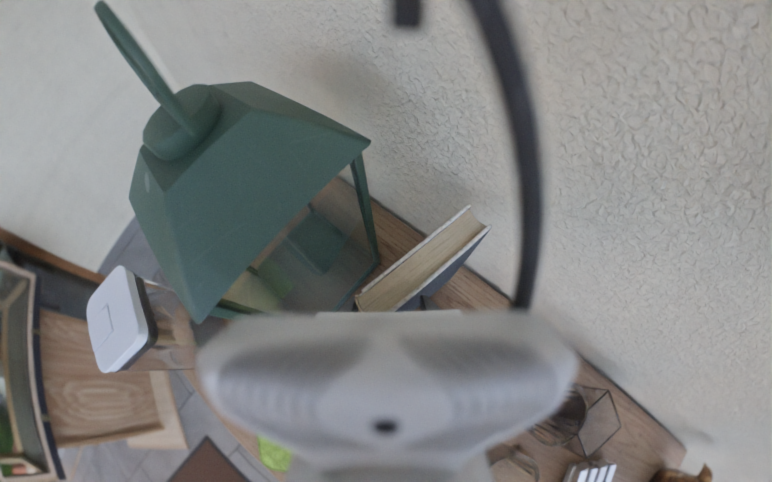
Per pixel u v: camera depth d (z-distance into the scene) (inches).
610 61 3.30
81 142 24.59
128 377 38.60
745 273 2.63
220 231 5.27
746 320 2.82
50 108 16.01
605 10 2.51
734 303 3.23
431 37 5.97
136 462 36.67
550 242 9.34
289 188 5.90
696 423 6.79
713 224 3.25
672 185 3.91
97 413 25.75
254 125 5.22
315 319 2.37
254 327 2.24
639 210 5.23
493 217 10.95
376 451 2.04
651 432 10.38
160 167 4.80
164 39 19.69
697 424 6.71
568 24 3.35
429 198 13.53
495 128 7.27
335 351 2.03
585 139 5.27
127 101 28.59
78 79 18.04
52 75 13.31
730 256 3.02
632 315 8.01
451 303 15.57
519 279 2.51
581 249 8.23
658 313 6.64
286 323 2.30
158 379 45.21
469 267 16.69
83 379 26.26
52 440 11.31
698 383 5.85
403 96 8.79
